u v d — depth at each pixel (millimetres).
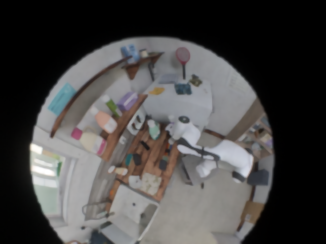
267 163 628
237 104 651
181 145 420
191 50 327
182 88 585
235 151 262
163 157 890
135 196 1190
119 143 851
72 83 204
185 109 671
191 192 1481
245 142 938
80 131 332
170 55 504
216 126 1369
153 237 1352
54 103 133
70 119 324
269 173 515
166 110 800
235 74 289
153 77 783
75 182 465
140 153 971
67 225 345
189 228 1250
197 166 937
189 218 1327
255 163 1089
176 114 795
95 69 265
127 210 1152
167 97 638
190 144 397
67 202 400
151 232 1404
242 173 270
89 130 495
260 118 333
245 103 522
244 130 719
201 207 1332
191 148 394
